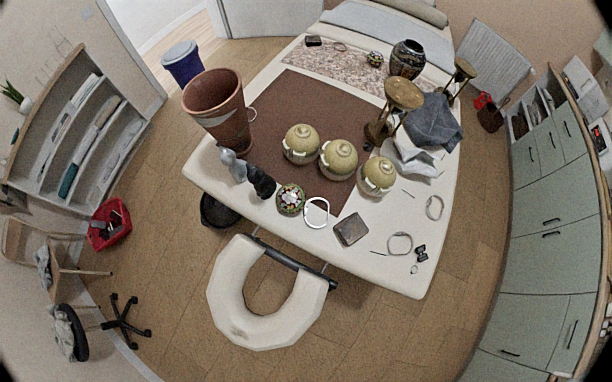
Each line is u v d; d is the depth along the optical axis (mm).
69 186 703
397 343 763
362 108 501
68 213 788
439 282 865
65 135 633
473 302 786
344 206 417
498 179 1061
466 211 997
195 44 1096
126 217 1026
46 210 578
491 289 793
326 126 482
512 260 717
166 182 1118
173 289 892
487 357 465
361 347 774
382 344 770
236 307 368
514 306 517
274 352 781
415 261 368
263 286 911
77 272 603
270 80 551
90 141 785
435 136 458
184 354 747
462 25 899
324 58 584
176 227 1018
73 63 482
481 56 953
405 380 656
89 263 903
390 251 371
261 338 336
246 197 429
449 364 647
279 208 394
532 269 512
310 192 425
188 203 1067
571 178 357
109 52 693
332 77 548
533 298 406
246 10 1320
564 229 354
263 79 554
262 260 957
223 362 747
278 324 346
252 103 515
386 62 582
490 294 781
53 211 643
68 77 495
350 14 718
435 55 570
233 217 943
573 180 338
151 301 855
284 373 731
